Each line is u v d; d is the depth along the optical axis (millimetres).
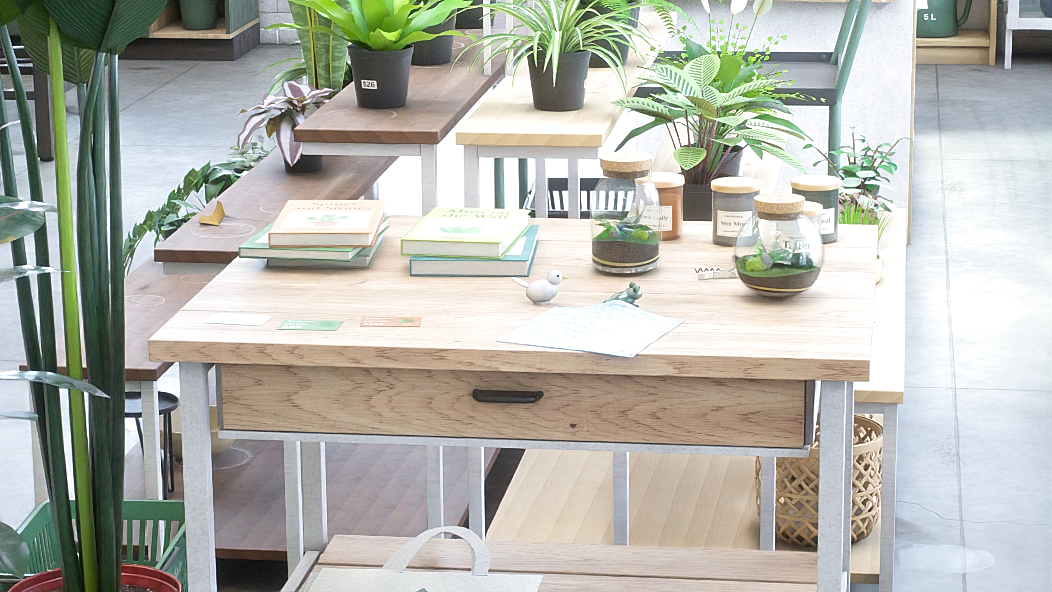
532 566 4444
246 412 3775
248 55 11159
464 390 3722
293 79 5781
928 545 5125
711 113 4697
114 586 4121
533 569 4430
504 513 5054
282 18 11423
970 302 6965
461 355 3658
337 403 3753
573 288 3982
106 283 4129
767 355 3604
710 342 3673
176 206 5916
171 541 4916
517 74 5164
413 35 4744
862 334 3707
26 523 4621
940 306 6927
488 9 5125
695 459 5372
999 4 10989
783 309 3847
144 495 5180
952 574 4967
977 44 10711
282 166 5428
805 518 4804
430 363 3667
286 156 5258
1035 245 7599
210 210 5020
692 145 5052
